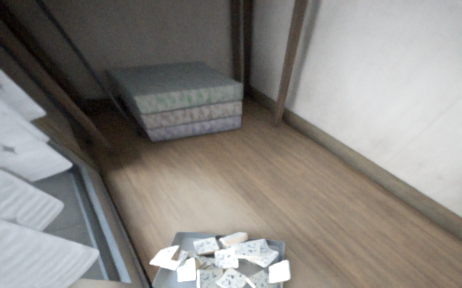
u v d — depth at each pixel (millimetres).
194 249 512
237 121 839
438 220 621
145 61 769
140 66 739
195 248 470
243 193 645
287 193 660
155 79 679
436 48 423
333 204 645
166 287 429
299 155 792
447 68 427
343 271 507
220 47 825
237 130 869
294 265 507
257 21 760
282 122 940
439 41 415
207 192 636
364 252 546
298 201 642
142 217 560
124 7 625
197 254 455
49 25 599
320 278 491
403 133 567
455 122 465
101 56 707
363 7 483
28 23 581
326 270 505
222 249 498
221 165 720
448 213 586
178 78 699
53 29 609
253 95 1039
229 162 734
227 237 459
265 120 939
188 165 707
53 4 568
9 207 217
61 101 508
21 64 493
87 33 644
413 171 603
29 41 593
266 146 812
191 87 663
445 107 464
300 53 689
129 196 602
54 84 472
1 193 208
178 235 502
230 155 759
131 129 814
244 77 974
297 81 766
